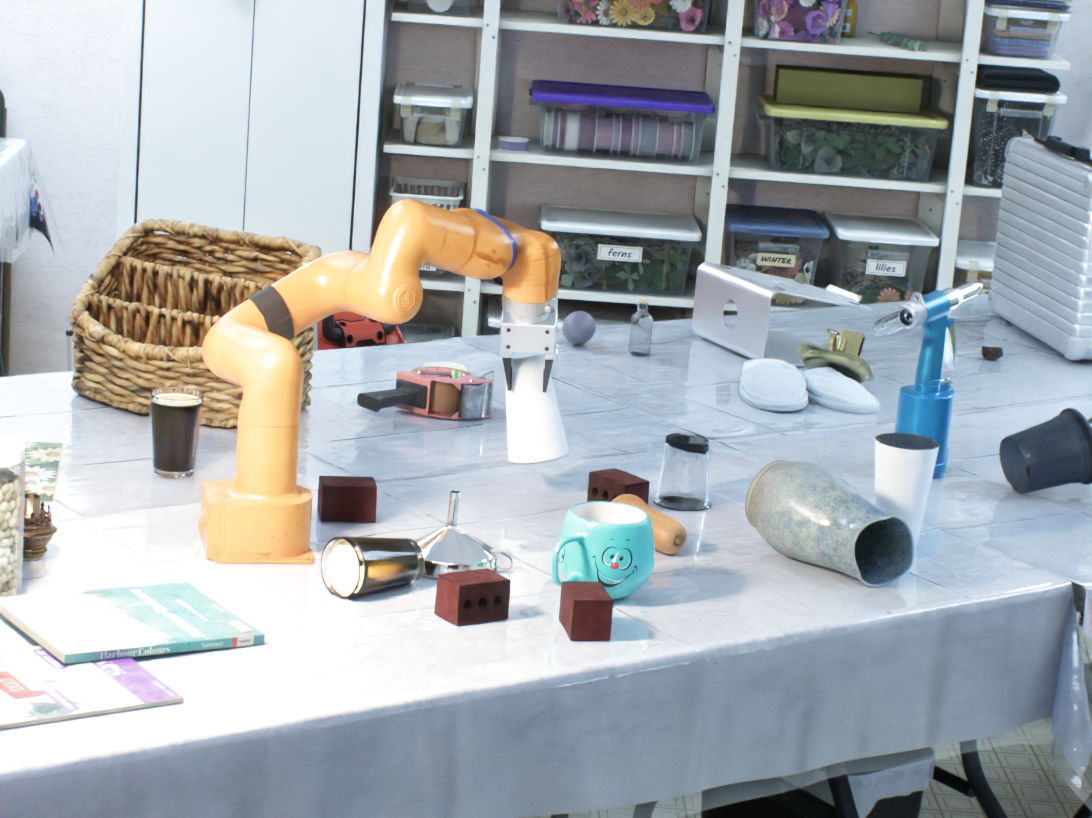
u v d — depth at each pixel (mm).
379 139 6682
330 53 6440
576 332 4767
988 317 5332
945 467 4091
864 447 4236
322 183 6514
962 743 3972
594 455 4060
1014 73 6484
